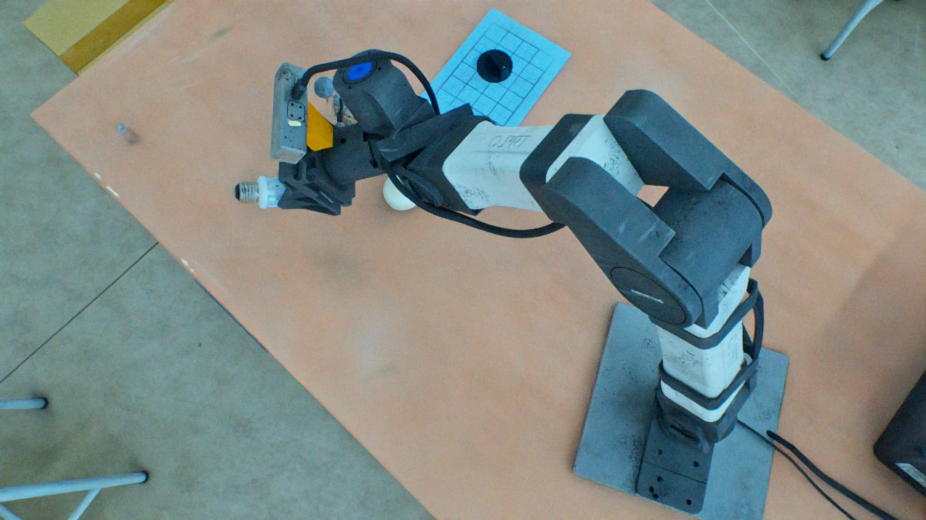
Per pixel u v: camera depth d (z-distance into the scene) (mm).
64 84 1769
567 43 873
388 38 876
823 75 1774
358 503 1433
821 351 742
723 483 686
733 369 515
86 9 1110
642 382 719
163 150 823
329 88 770
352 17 886
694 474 680
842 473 701
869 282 767
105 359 1535
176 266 1606
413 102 569
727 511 678
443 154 533
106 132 831
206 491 1442
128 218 1647
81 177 1682
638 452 696
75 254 1617
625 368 724
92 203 1660
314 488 1443
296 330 750
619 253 371
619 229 363
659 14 887
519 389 729
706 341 439
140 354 1538
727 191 381
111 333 1554
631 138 389
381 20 885
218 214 796
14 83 1770
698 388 529
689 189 389
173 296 1582
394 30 880
